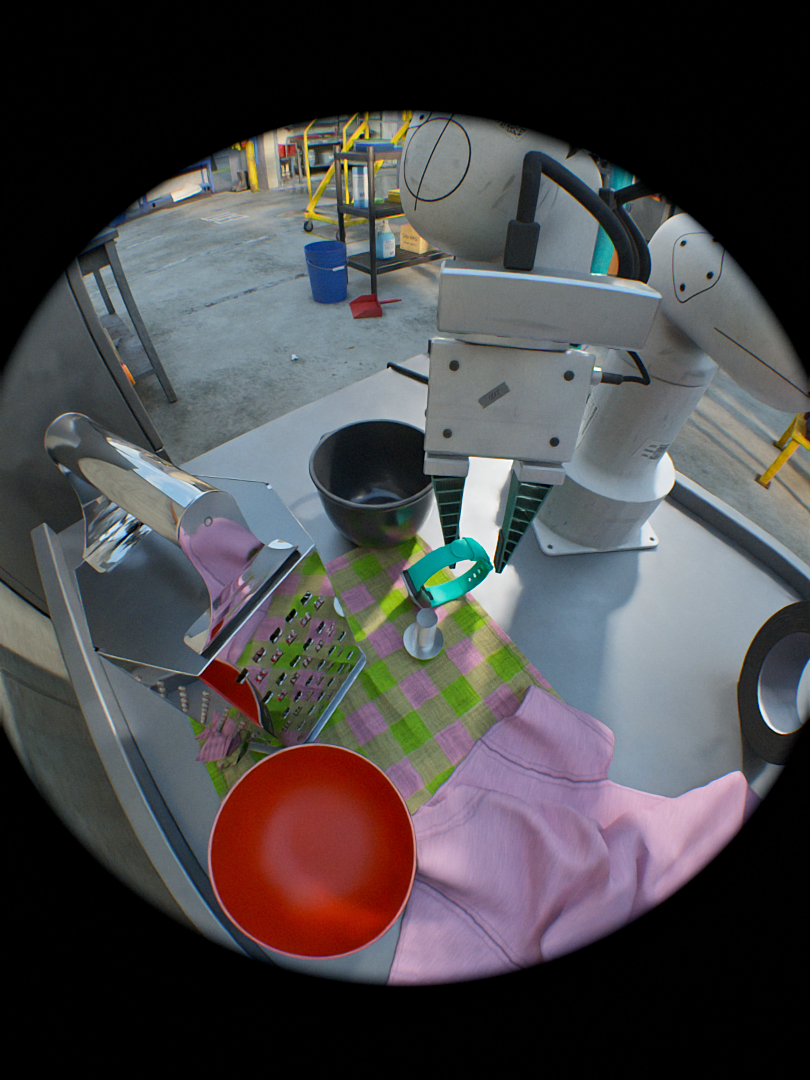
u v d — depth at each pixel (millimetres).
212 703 167
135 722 270
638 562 366
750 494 1643
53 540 352
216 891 164
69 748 405
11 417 368
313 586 184
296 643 192
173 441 1767
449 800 238
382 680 296
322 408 500
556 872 197
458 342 216
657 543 373
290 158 6727
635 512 322
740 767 253
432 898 212
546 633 322
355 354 2247
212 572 121
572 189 121
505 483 425
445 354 220
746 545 375
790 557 346
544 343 198
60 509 483
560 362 215
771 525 1533
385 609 331
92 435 120
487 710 284
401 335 2402
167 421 1861
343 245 2538
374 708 283
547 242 167
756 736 249
